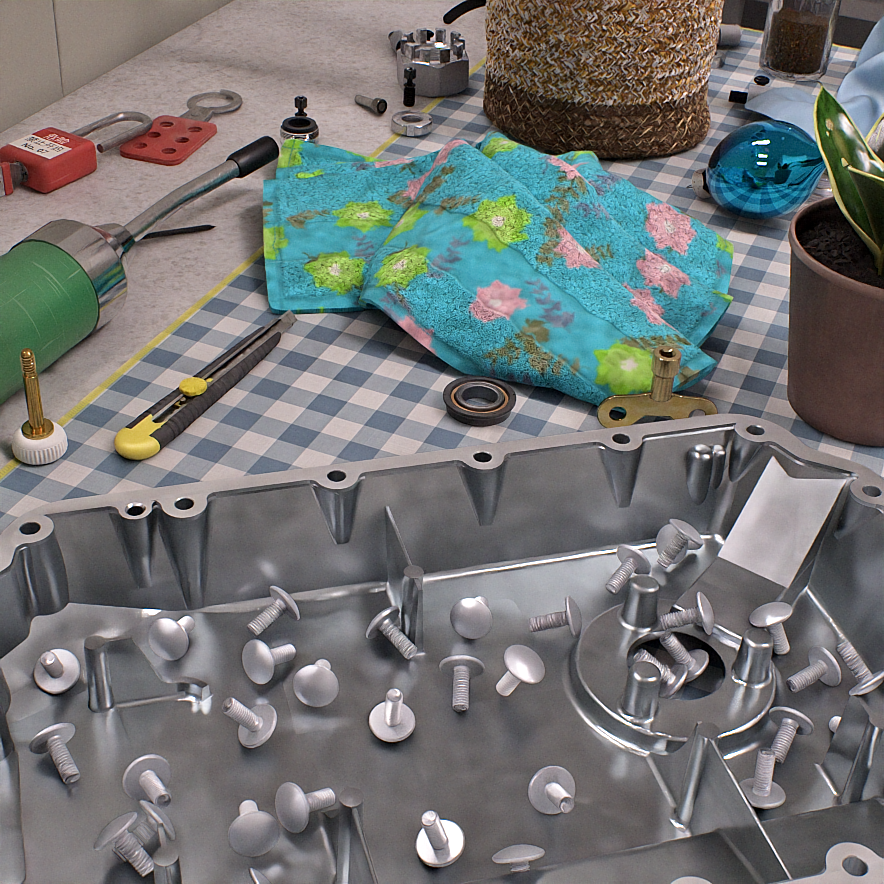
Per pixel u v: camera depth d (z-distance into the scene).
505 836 0.467
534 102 0.895
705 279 0.758
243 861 0.454
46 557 0.515
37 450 0.618
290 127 0.864
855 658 0.521
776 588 0.555
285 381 0.687
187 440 0.644
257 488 0.542
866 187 0.588
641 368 0.666
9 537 0.511
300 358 0.704
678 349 0.682
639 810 0.478
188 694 0.510
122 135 0.880
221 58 1.026
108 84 0.978
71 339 0.675
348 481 0.547
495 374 0.688
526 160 0.755
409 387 0.688
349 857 0.433
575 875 0.430
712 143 0.940
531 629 0.540
